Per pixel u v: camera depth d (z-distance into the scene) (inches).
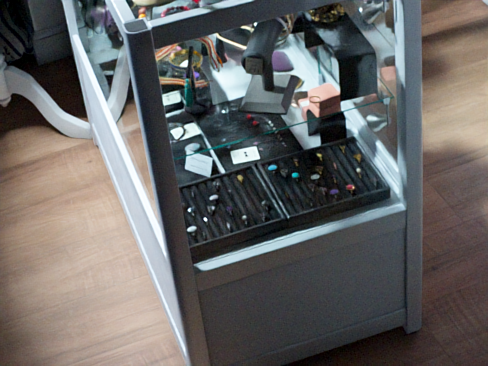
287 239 84.00
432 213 106.04
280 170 88.38
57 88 129.24
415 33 75.45
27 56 135.52
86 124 120.28
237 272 83.44
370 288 89.51
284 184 87.58
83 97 127.19
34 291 103.37
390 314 91.95
